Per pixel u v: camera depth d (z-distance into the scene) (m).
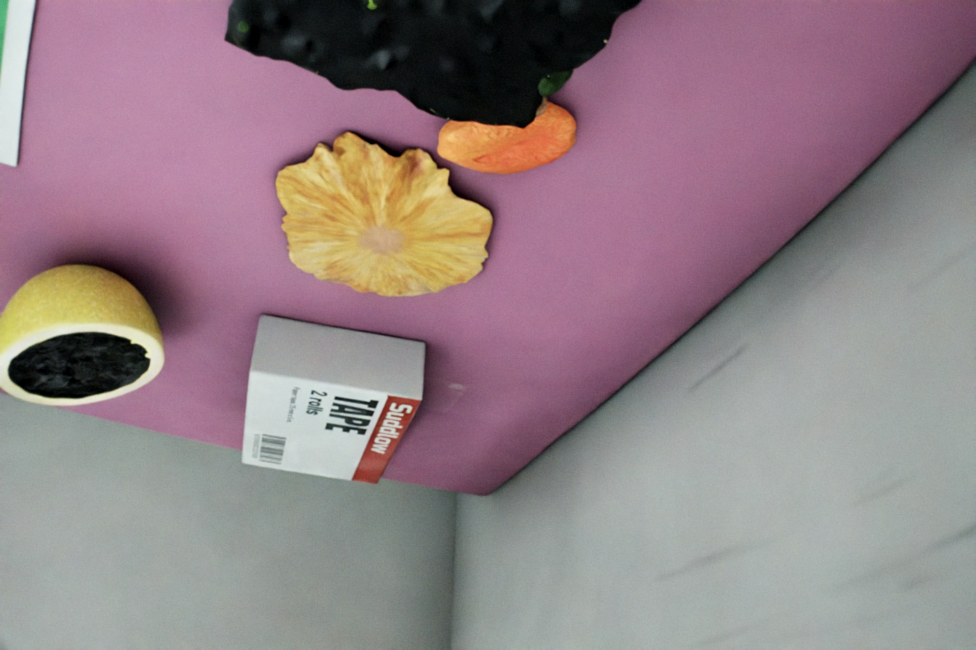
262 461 0.393
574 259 0.293
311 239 0.281
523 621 0.419
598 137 0.241
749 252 0.284
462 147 0.233
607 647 0.335
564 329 0.333
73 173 0.258
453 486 0.485
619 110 0.231
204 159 0.253
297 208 0.267
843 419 0.237
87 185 0.264
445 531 0.547
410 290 0.307
